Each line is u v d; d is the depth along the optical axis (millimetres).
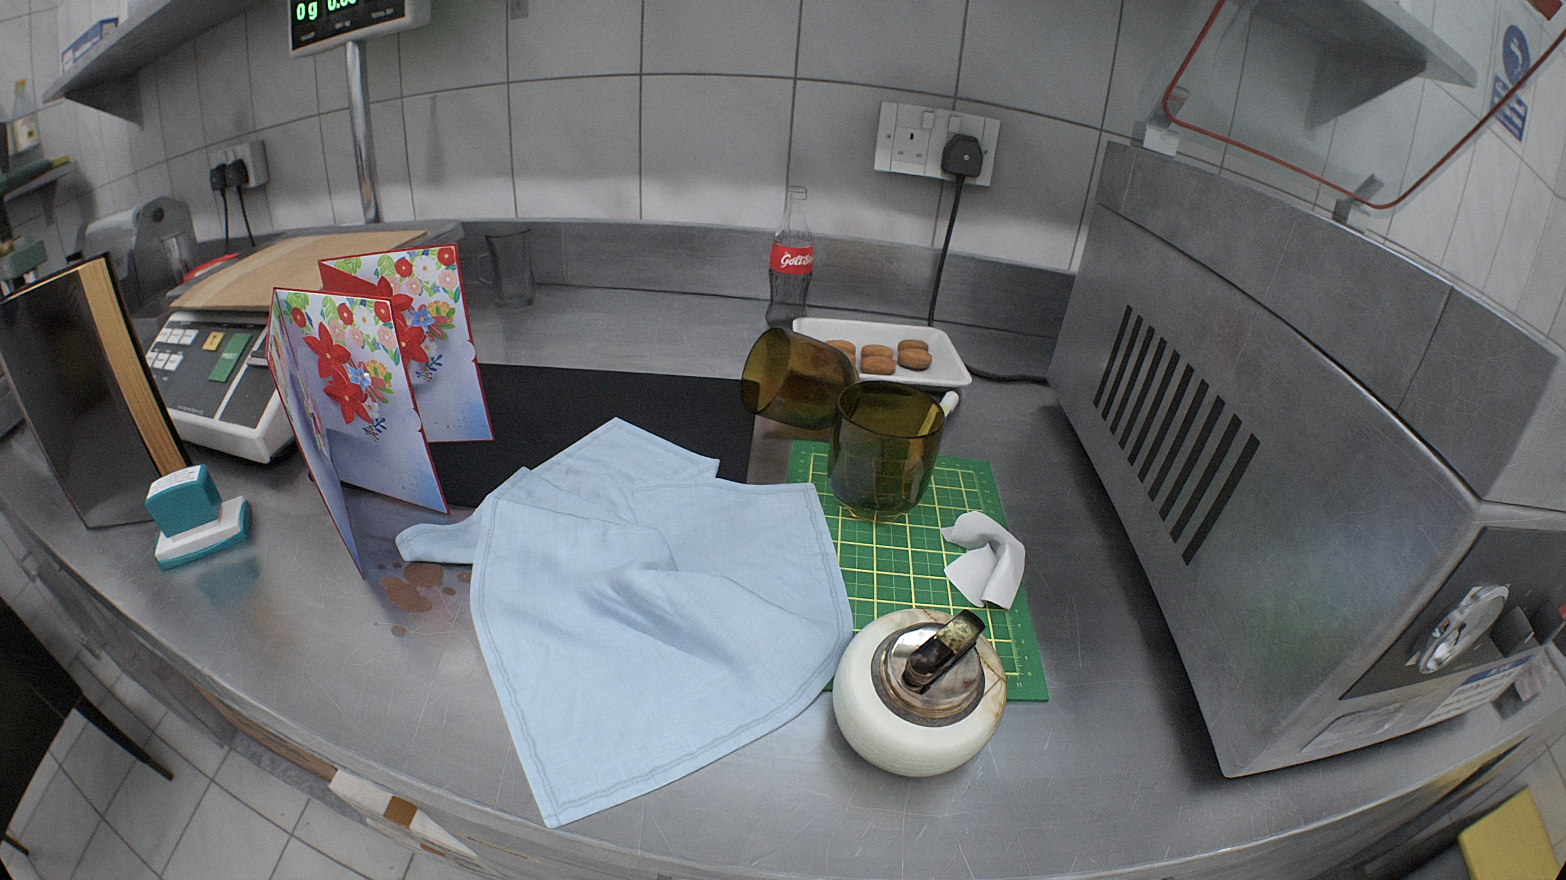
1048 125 620
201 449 407
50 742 372
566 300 745
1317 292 211
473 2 581
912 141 625
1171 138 423
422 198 750
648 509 399
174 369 402
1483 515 110
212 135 675
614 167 712
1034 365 678
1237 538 266
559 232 747
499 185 734
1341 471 191
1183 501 328
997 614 350
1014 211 689
